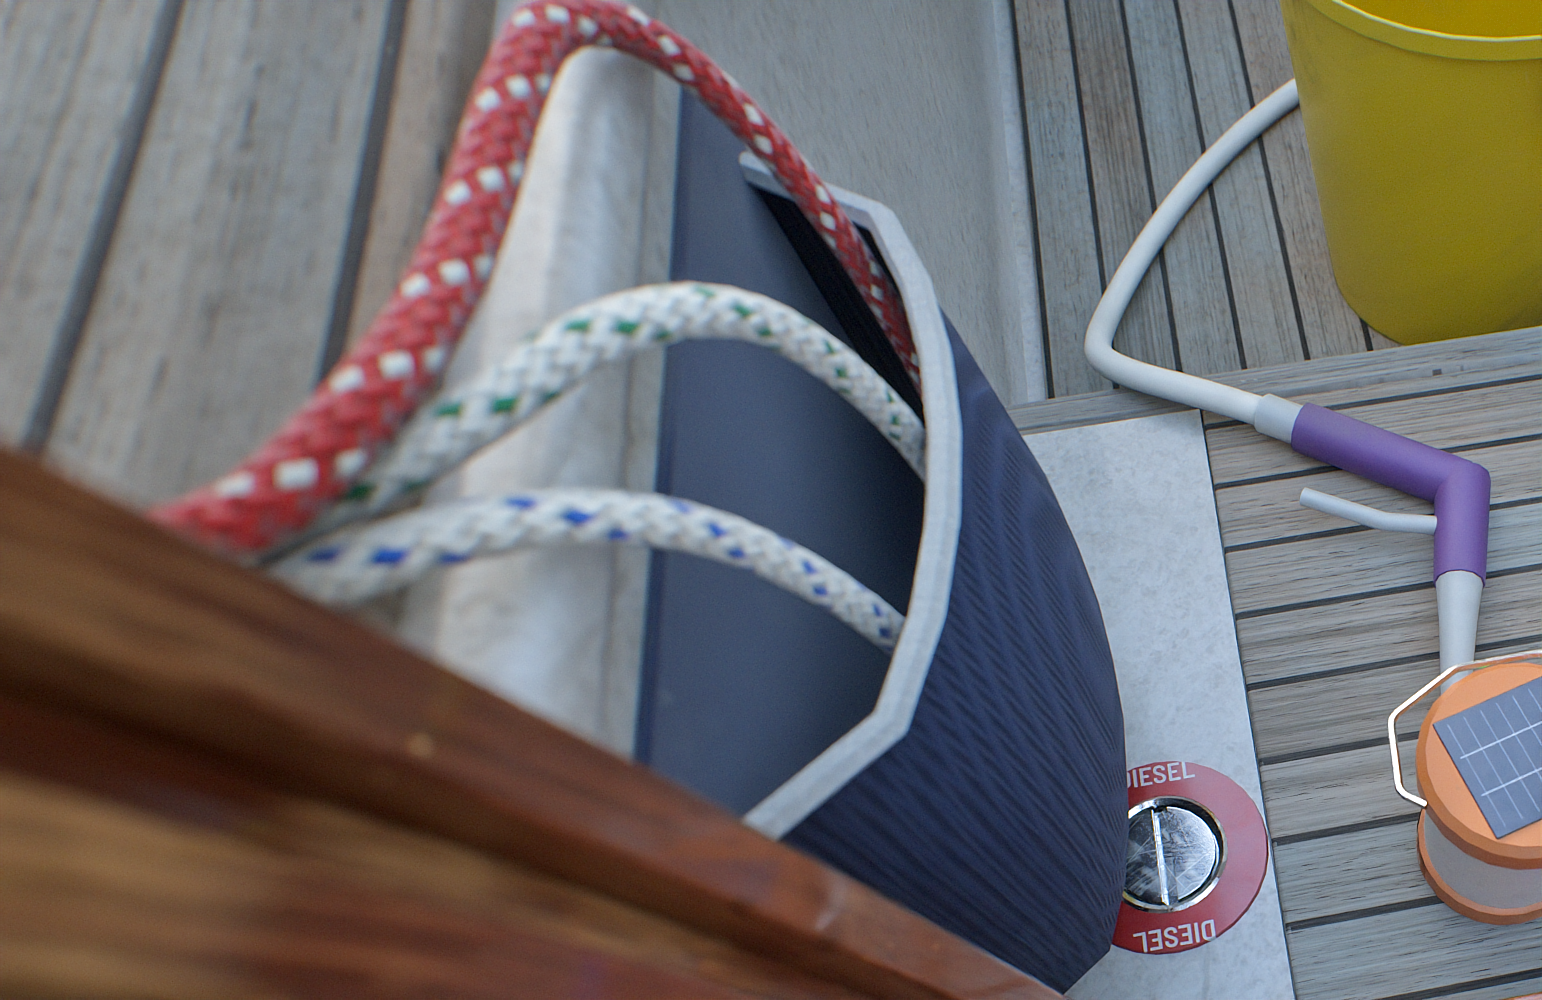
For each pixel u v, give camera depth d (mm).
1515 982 554
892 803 315
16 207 250
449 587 224
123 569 115
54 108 262
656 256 315
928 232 620
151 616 116
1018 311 847
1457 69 592
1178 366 818
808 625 359
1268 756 604
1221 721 612
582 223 268
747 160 374
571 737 168
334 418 199
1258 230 873
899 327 398
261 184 254
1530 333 724
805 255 407
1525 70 592
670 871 184
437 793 146
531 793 158
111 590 114
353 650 136
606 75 291
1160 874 576
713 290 254
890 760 304
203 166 255
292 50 271
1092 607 459
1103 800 447
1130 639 633
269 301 240
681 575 288
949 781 328
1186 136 916
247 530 187
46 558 109
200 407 229
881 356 449
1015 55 957
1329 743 607
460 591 224
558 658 224
